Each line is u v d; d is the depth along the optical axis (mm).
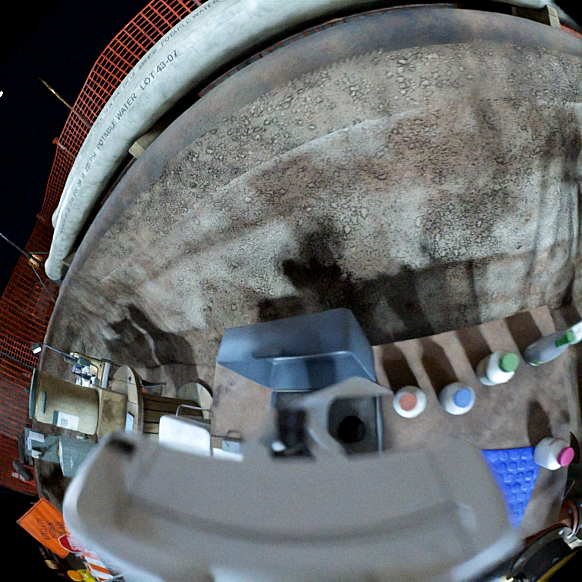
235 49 528
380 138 598
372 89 474
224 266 1220
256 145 654
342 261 1028
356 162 698
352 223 910
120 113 613
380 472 75
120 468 57
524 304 824
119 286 1463
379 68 414
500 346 380
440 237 826
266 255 1130
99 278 1393
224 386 682
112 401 942
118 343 2310
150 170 671
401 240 880
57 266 1655
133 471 58
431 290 985
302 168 747
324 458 91
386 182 739
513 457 247
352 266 1028
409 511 53
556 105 254
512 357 262
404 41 313
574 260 635
